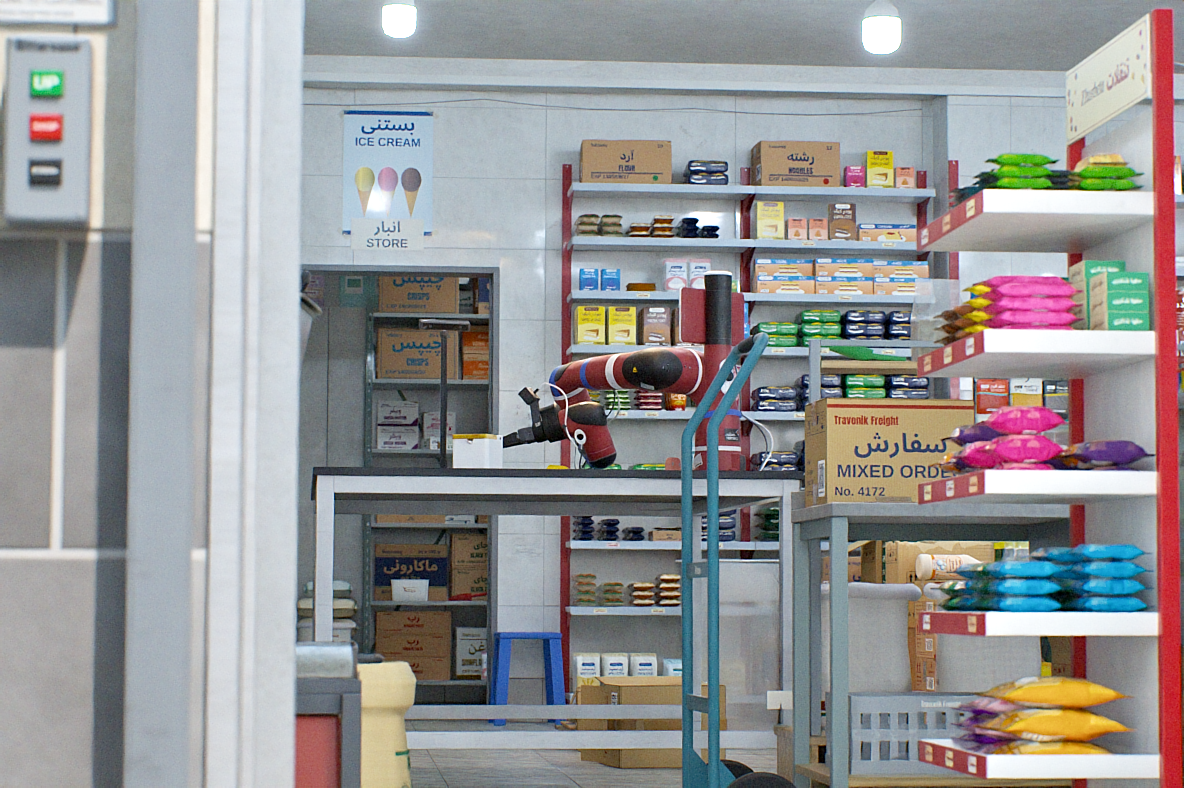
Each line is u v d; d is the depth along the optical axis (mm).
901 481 6302
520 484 7368
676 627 13096
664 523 13127
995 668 6886
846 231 13020
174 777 2573
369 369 15139
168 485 2593
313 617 9106
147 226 2609
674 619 13098
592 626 13060
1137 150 4559
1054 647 6366
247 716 2791
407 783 4740
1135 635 4540
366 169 13119
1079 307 4552
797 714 6496
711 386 6497
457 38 12391
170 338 2603
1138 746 4516
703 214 13253
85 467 2673
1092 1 11570
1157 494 4351
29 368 2675
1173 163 4377
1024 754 4335
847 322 12992
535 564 13057
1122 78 4552
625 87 12876
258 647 2880
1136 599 4368
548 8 11755
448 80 12800
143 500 2590
